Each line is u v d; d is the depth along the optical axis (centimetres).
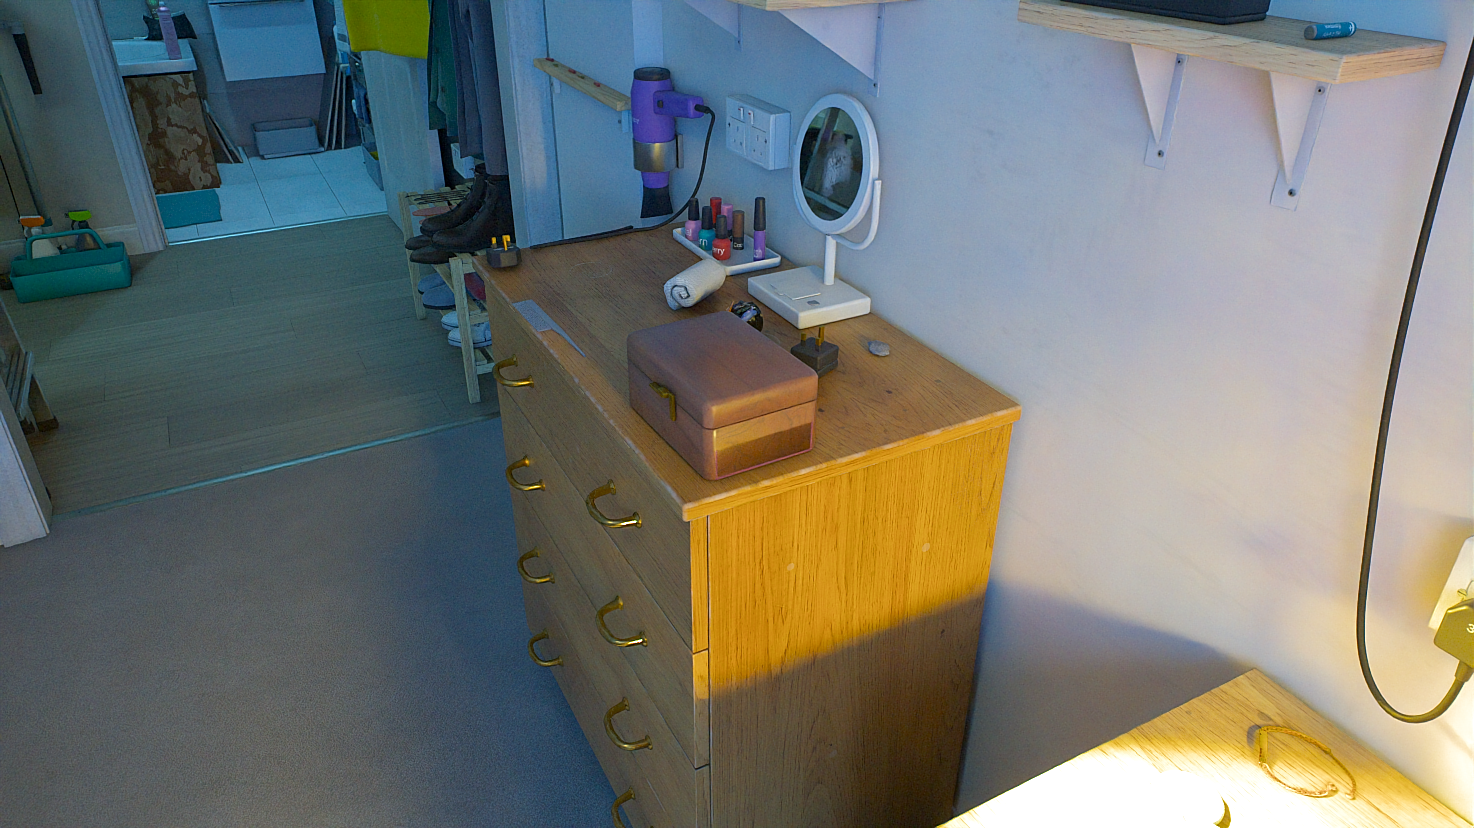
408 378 310.5
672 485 104.4
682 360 108.5
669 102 176.3
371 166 484.9
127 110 386.7
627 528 124.4
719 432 102.1
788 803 134.1
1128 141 99.6
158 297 365.7
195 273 386.3
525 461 165.1
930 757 146.0
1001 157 115.9
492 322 165.5
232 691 195.4
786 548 112.6
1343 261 83.1
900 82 129.1
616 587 135.0
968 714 148.4
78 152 381.4
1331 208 83.0
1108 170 102.6
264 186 485.1
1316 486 89.9
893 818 148.4
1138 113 97.8
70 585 223.3
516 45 241.6
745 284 152.5
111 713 190.4
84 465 266.5
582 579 150.7
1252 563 97.9
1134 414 106.9
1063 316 112.9
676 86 187.9
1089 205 105.9
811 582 117.0
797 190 145.1
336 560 231.3
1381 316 81.4
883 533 119.4
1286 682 97.5
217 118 528.1
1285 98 80.4
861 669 128.9
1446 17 72.4
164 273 386.2
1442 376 78.2
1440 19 72.8
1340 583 90.0
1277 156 86.2
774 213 165.9
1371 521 82.8
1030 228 114.3
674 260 161.2
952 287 129.2
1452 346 77.1
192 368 316.1
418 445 275.8
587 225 233.0
